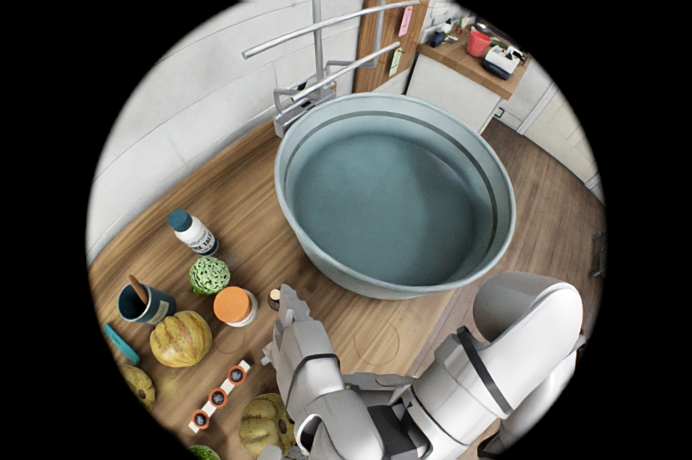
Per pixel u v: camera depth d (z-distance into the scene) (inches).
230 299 14.98
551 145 80.75
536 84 69.03
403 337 17.04
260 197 20.93
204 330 13.94
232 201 20.48
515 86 34.63
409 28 30.32
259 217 20.07
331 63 16.22
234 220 19.72
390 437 5.32
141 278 16.75
